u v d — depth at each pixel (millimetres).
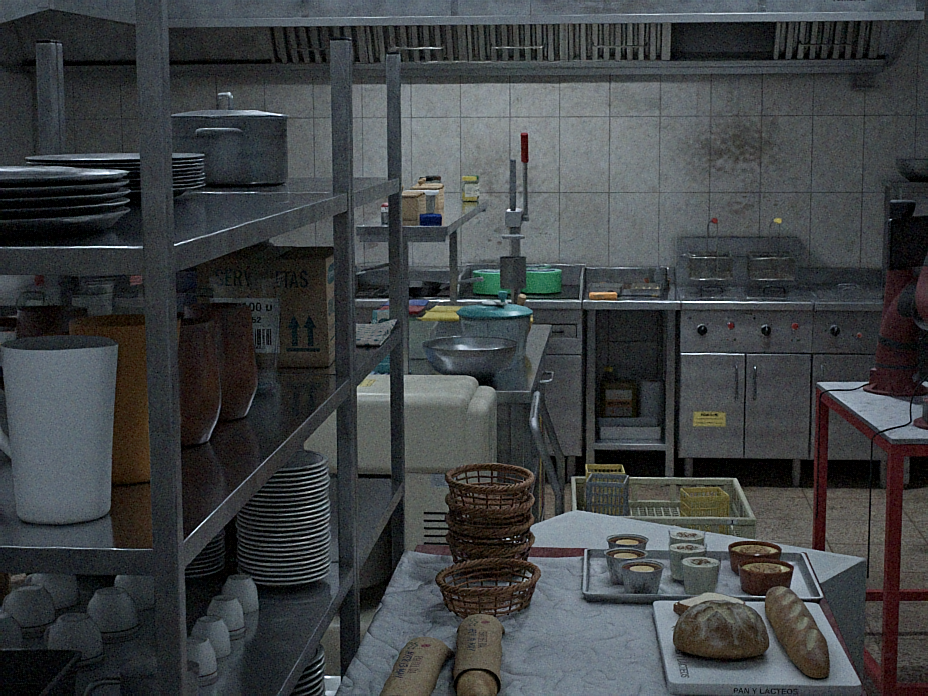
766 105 8028
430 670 2442
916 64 7935
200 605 2651
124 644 2458
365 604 4790
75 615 2408
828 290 7736
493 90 8141
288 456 2298
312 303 2921
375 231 4897
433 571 3125
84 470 1812
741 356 7448
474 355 4990
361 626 4618
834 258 8102
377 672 2555
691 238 8011
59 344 1894
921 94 7952
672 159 8107
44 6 5919
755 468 7971
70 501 1810
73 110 8353
